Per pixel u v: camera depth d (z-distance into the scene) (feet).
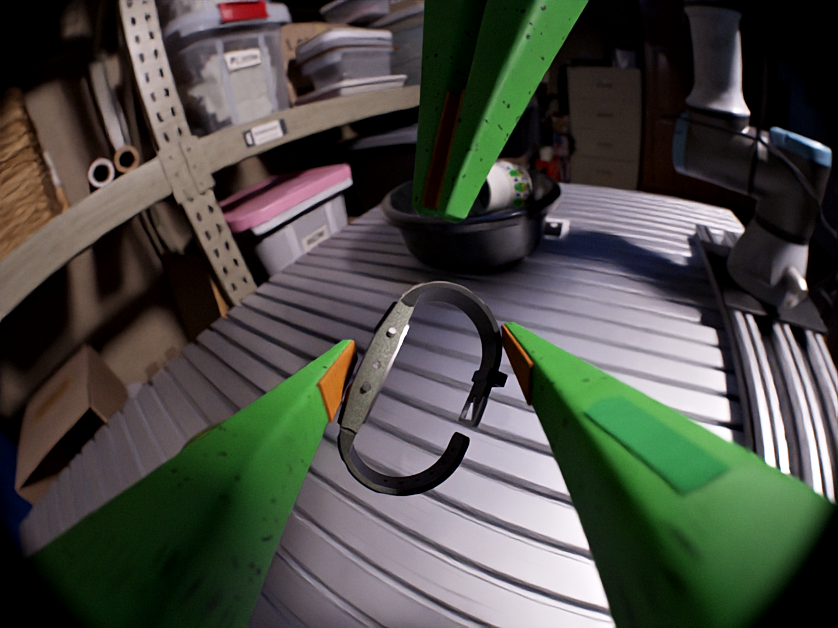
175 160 1.687
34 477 1.129
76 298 2.642
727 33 0.460
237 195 3.670
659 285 1.180
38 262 1.026
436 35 0.244
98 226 1.351
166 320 3.900
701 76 0.670
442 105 0.252
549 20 0.179
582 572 0.491
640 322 1.043
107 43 1.854
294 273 1.934
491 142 0.238
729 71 0.557
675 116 0.871
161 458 0.921
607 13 6.421
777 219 0.654
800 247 0.607
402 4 3.276
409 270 1.662
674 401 0.754
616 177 9.014
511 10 0.181
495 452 0.798
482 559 0.578
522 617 0.447
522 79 0.210
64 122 1.866
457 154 0.243
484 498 0.701
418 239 1.470
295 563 0.646
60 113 1.765
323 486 0.836
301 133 2.526
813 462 0.330
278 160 4.913
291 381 0.258
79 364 1.978
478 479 0.746
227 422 0.192
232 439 0.170
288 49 2.876
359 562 0.642
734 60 0.517
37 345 2.177
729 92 0.611
